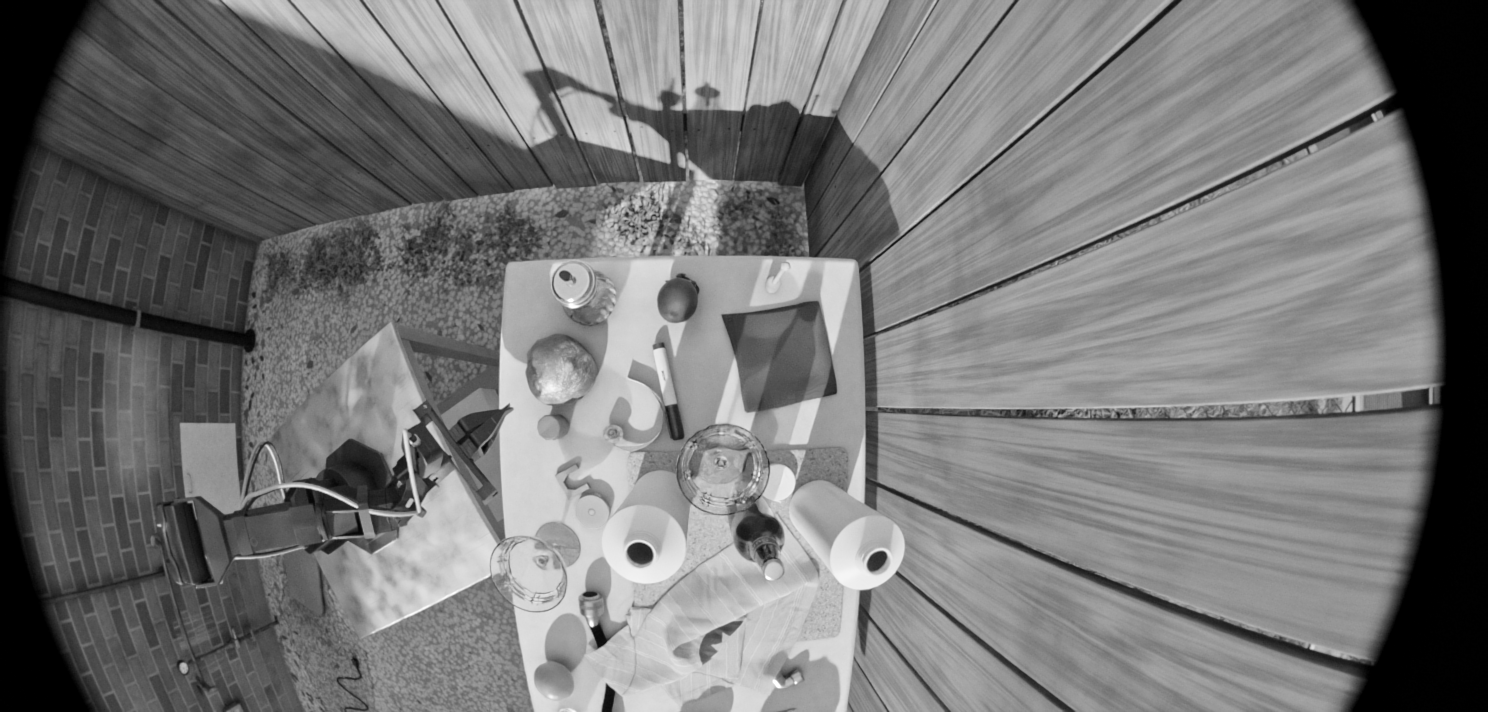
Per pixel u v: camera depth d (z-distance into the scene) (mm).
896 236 735
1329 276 69
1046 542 348
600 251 1406
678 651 559
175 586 625
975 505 492
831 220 1137
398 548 622
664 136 1119
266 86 529
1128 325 260
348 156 943
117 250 477
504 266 1388
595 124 1037
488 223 1401
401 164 1066
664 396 621
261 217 1108
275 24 386
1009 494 424
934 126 556
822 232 1230
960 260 536
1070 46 260
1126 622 214
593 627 570
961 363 542
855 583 402
